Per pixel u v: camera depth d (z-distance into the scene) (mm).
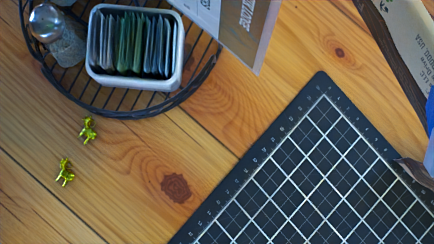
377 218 750
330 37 767
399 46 435
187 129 761
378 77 764
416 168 702
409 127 760
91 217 754
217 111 762
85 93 764
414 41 421
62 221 754
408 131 759
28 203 756
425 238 748
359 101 762
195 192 756
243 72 765
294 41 767
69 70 766
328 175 754
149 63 702
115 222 754
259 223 750
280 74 765
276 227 750
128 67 717
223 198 752
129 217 754
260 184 753
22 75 766
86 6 765
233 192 753
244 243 749
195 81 721
